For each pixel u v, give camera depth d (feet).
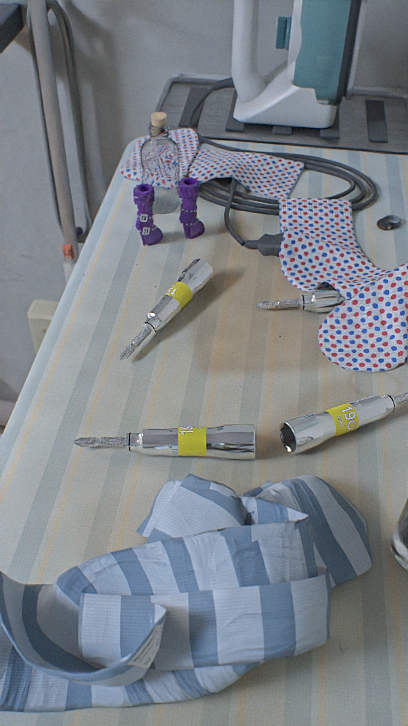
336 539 1.425
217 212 2.402
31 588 1.371
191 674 1.194
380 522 1.541
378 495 1.590
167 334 1.962
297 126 2.854
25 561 1.462
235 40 2.761
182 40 3.238
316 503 1.436
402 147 2.786
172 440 1.613
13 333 4.794
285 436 1.679
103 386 1.816
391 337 1.916
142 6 3.155
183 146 2.704
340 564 1.409
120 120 3.565
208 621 1.178
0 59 3.422
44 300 4.533
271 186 2.508
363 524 1.515
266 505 1.306
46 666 1.231
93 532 1.513
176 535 1.288
